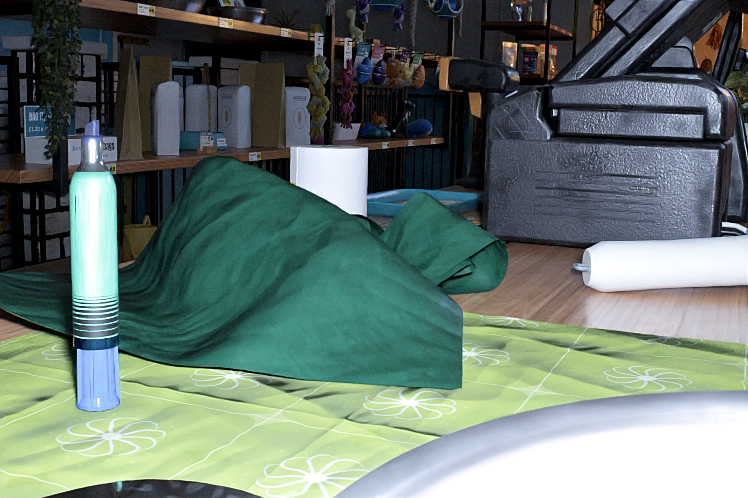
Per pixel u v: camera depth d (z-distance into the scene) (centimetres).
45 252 270.4
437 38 776.6
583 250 76.6
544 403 36.4
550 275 64.8
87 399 33.9
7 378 37.6
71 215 32.9
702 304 56.3
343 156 76.0
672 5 90.9
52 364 39.9
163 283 53.2
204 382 38.0
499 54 757.5
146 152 264.9
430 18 776.7
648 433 16.7
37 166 203.7
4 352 41.4
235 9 287.9
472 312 52.6
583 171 74.2
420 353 41.5
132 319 45.5
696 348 45.2
